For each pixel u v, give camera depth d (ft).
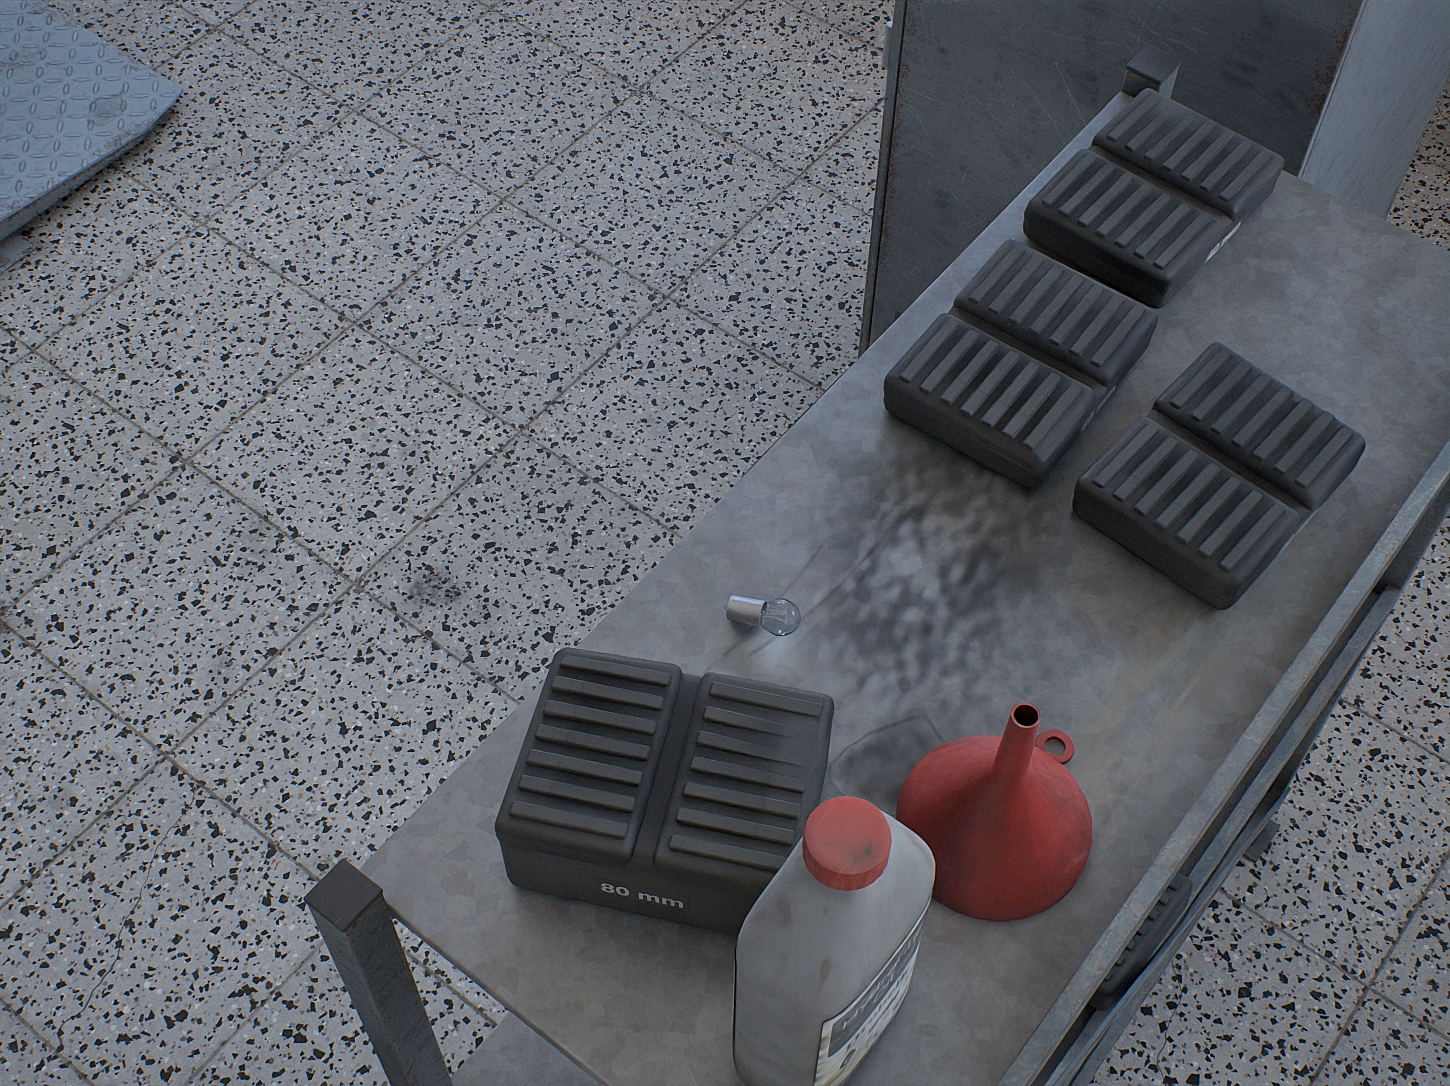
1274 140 4.871
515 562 7.116
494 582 7.060
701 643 3.522
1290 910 6.288
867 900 2.507
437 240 8.136
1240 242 4.166
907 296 6.355
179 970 6.129
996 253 3.974
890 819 2.708
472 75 8.784
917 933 2.776
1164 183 4.128
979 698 3.455
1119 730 3.417
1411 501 3.655
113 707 6.721
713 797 3.031
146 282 7.972
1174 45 4.874
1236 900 6.309
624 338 7.803
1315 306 4.052
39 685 6.774
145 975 6.118
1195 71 4.887
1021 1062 2.977
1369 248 4.158
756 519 3.696
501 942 3.160
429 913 3.191
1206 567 3.508
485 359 7.727
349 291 7.950
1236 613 3.572
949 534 3.678
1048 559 3.644
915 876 2.624
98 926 6.219
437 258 8.071
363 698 6.752
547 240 8.141
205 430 7.490
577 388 7.638
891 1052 3.052
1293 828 6.471
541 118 8.610
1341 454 3.659
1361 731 6.705
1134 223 4.016
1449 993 6.118
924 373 3.770
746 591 3.593
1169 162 4.130
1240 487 3.601
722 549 3.652
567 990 3.111
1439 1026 6.051
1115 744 3.399
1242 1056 5.986
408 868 3.241
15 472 7.355
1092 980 3.060
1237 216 4.086
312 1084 5.906
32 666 6.822
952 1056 3.049
